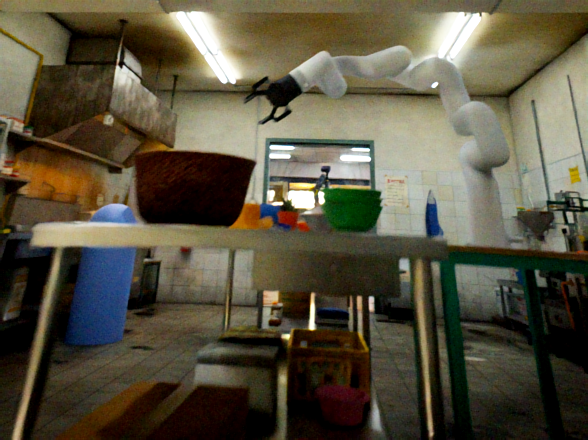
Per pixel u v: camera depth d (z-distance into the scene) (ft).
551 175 20.127
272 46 19.640
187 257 23.221
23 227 13.690
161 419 3.597
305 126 25.066
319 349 7.116
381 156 24.238
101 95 16.423
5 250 12.712
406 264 21.043
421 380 3.004
